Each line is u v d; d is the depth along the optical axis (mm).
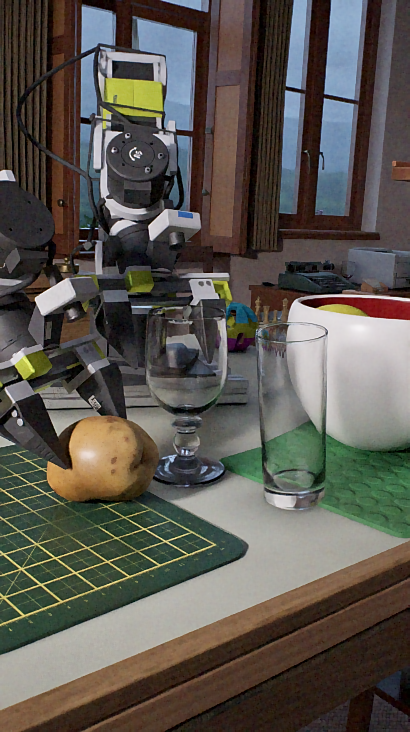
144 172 640
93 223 867
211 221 3709
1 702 352
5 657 387
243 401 899
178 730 381
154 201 679
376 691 1380
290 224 4254
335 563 510
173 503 598
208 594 461
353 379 669
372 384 663
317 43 4096
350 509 594
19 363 558
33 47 2869
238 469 672
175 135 706
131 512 570
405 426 684
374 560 487
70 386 629
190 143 3807
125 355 646
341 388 678
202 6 3691
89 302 663
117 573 476
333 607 449
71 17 2832
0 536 519
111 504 583
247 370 1096
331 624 451
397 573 488
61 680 371
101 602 440
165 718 374
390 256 4045
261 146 3700
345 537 551
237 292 3949
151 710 366
